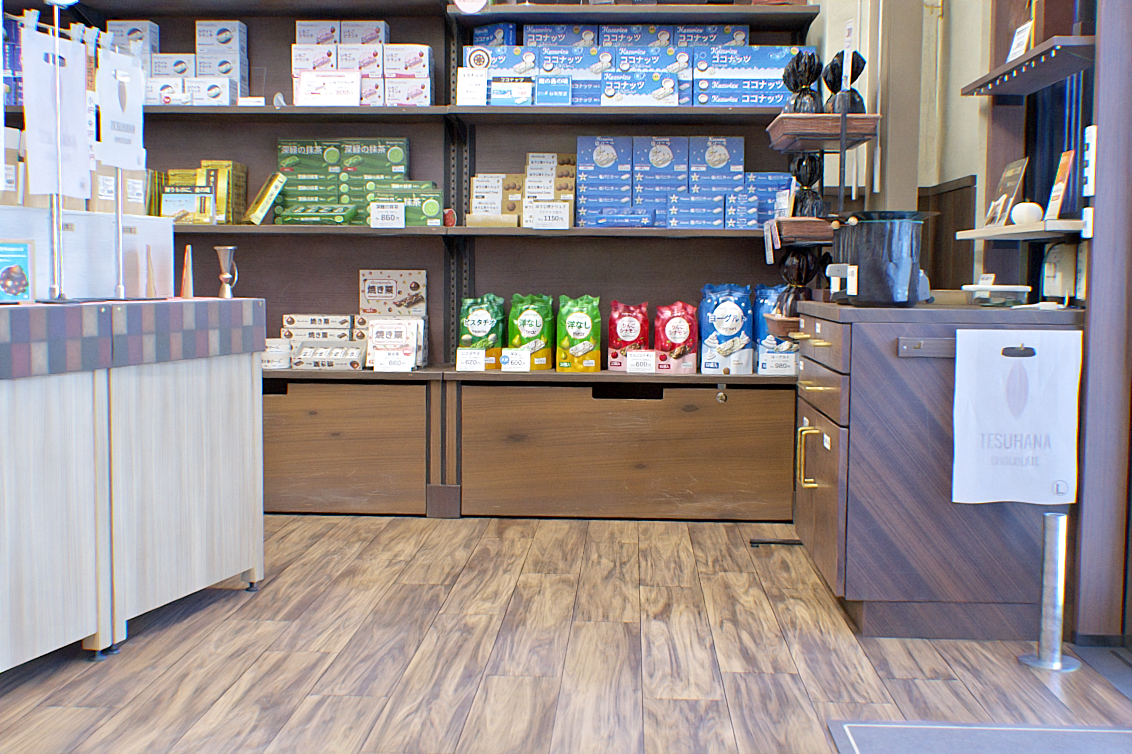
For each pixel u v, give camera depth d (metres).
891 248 2.947
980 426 2.910
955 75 4.018
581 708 2.490
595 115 4.374
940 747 2.286
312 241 4.745
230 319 3.188
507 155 4.692
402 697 2.544
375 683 2.629
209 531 3.156
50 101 2.734
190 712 2.447
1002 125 3.693
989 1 3.717
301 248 4.749
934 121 4.229
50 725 2.371
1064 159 3.018
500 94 4.362
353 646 2.887
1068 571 2.961
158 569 2.956
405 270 4.677
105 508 2.750
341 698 2.535
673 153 4.519
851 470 2.966
